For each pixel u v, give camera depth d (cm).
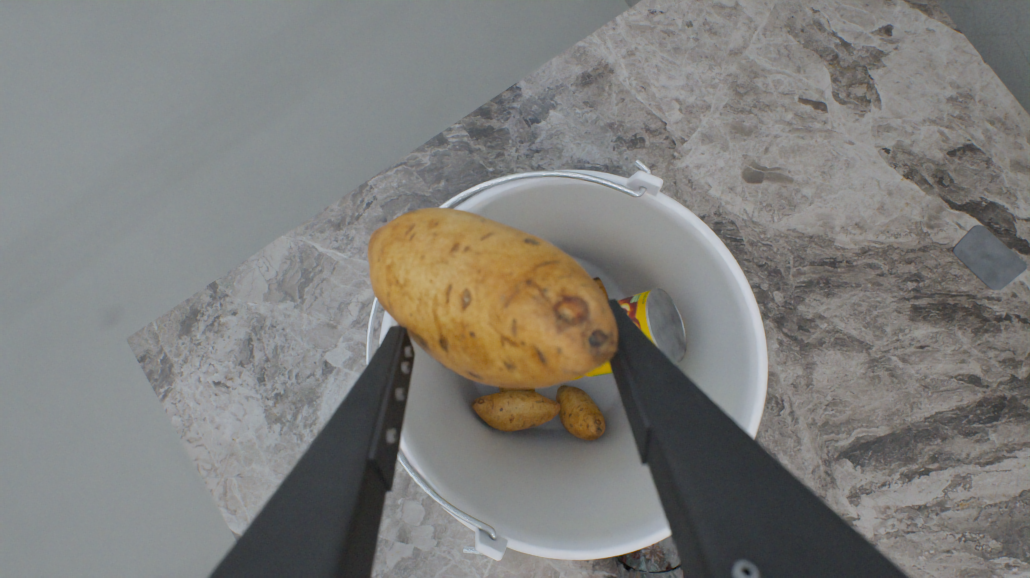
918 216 59.8
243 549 7.6
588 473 45.0
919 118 60.7
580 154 63.1
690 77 63.0
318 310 63.8
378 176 64.6
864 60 61.7
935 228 59.6
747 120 62.1
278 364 63.5
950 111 60.6
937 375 58.3
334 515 7.9
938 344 58.6
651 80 63.3
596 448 50.4
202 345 64.4
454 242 11.3
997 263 58.6
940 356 58.4
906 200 60.1
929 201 59.9
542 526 35.4
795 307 60.0
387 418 10.0
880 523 57.5
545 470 46.5
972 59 60.9
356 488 8.3
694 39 63.3
